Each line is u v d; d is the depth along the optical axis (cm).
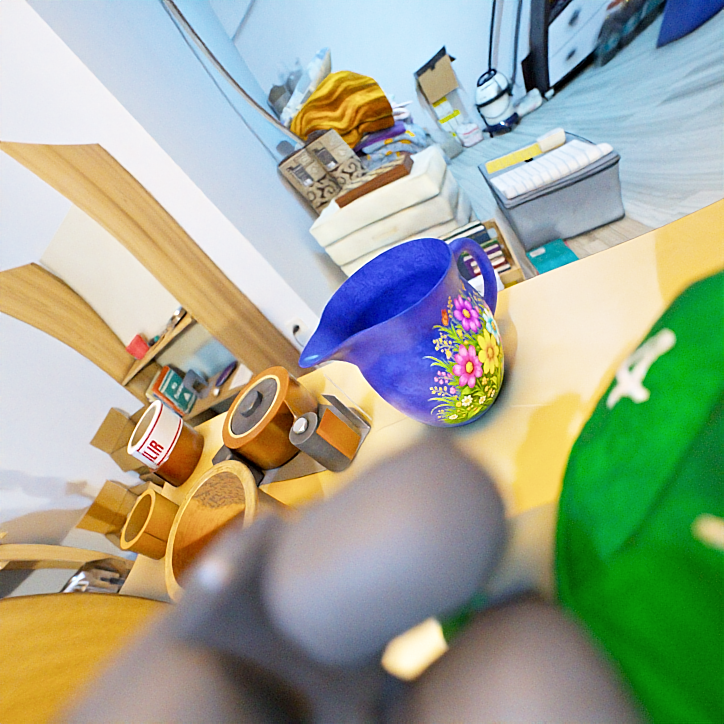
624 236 125.2
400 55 291.9
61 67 91.1
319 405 40.3
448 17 280.3
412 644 18.5
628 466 5.8
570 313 28.0
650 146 153.0
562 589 5.4
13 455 151.4
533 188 131.4
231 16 269.7
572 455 8.1
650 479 5.3
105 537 162.5
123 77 101.8
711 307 5.5
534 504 20.5
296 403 36.7
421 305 19.0
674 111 160.2
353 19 276.3
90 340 145.4
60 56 89.8
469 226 147.2
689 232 25.0
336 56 289.4
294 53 286.4
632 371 7.0
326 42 283.2
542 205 134.0
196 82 154.9
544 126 254.8
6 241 132.4
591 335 25.3
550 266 135.1
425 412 24.1
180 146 111.3
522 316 31.2
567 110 248.5
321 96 197.1
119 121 96.1
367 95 193.8
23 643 18.0
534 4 272.7
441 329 20.6
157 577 38.2
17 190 116.3
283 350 158.7
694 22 198.0
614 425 6.6
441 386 22.0
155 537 39.1
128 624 20.7
